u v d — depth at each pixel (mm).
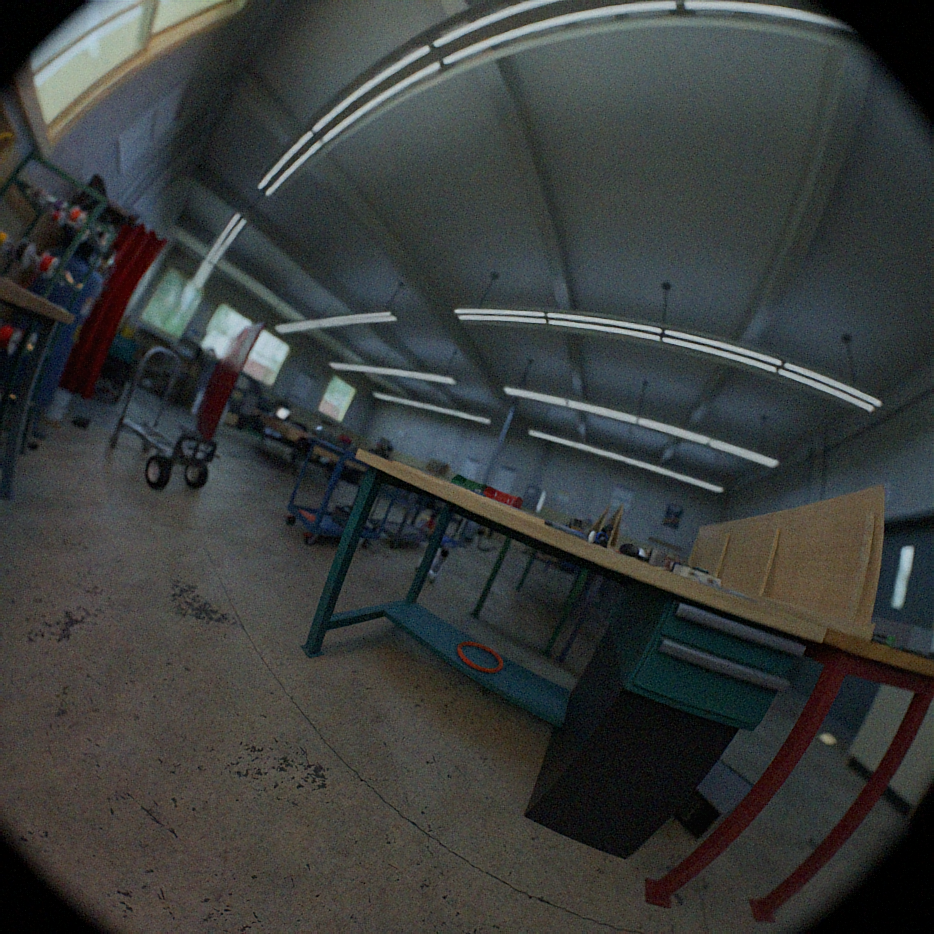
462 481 1629
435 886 230
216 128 1378
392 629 1449
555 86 910
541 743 845
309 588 1473
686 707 405
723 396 3166
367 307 5342
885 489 970
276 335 7467
